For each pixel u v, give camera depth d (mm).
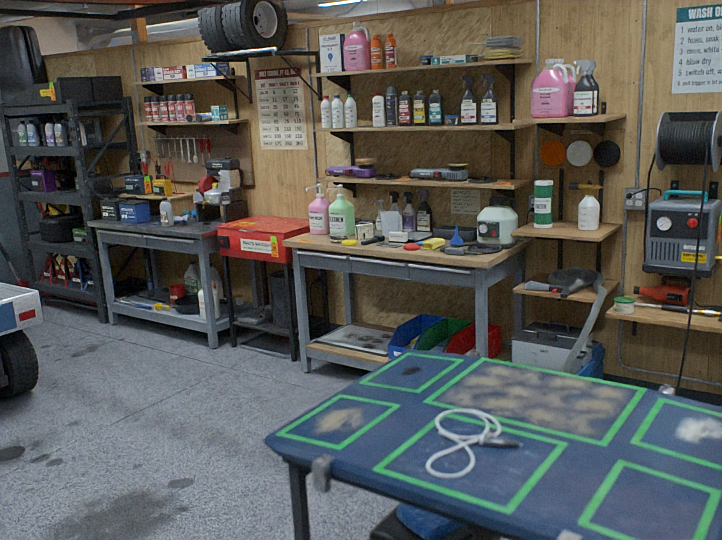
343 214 4405
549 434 1947
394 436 1983
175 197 5524
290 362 4864
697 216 3348
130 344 5396
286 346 5165
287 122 4997
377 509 3120
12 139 6617
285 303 4915
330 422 2110
